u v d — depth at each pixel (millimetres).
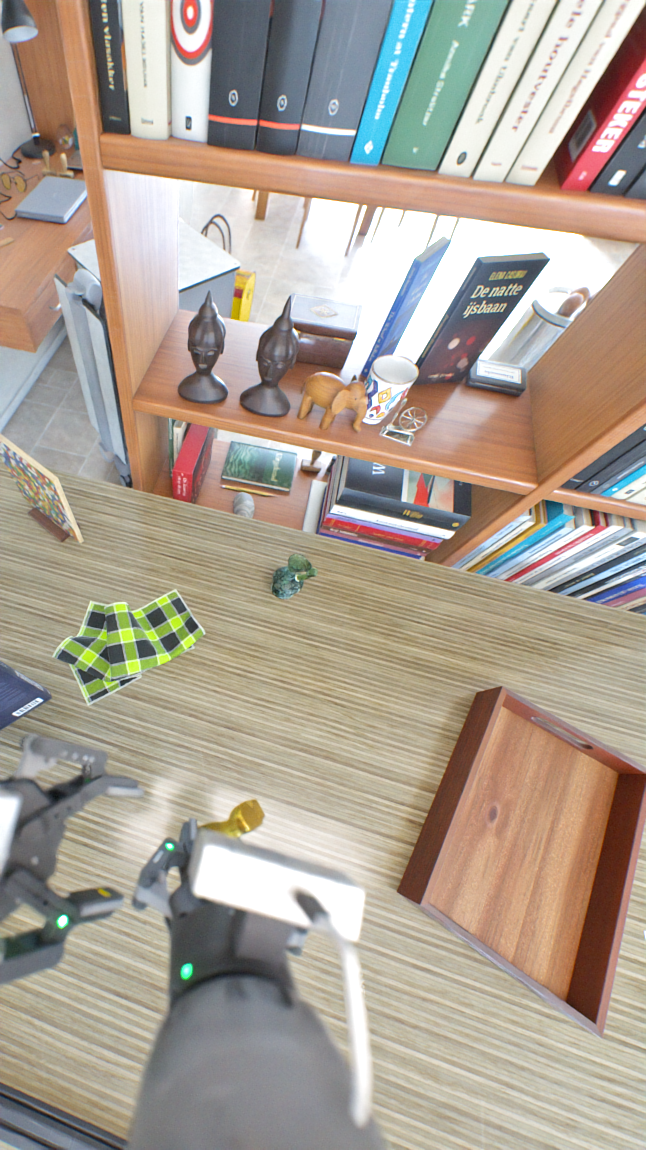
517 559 811
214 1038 144
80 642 696
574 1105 481
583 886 557
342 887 188
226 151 408
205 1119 120
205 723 668
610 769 621
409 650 722
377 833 601
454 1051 500
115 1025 511
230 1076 130
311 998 522
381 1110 479
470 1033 507
